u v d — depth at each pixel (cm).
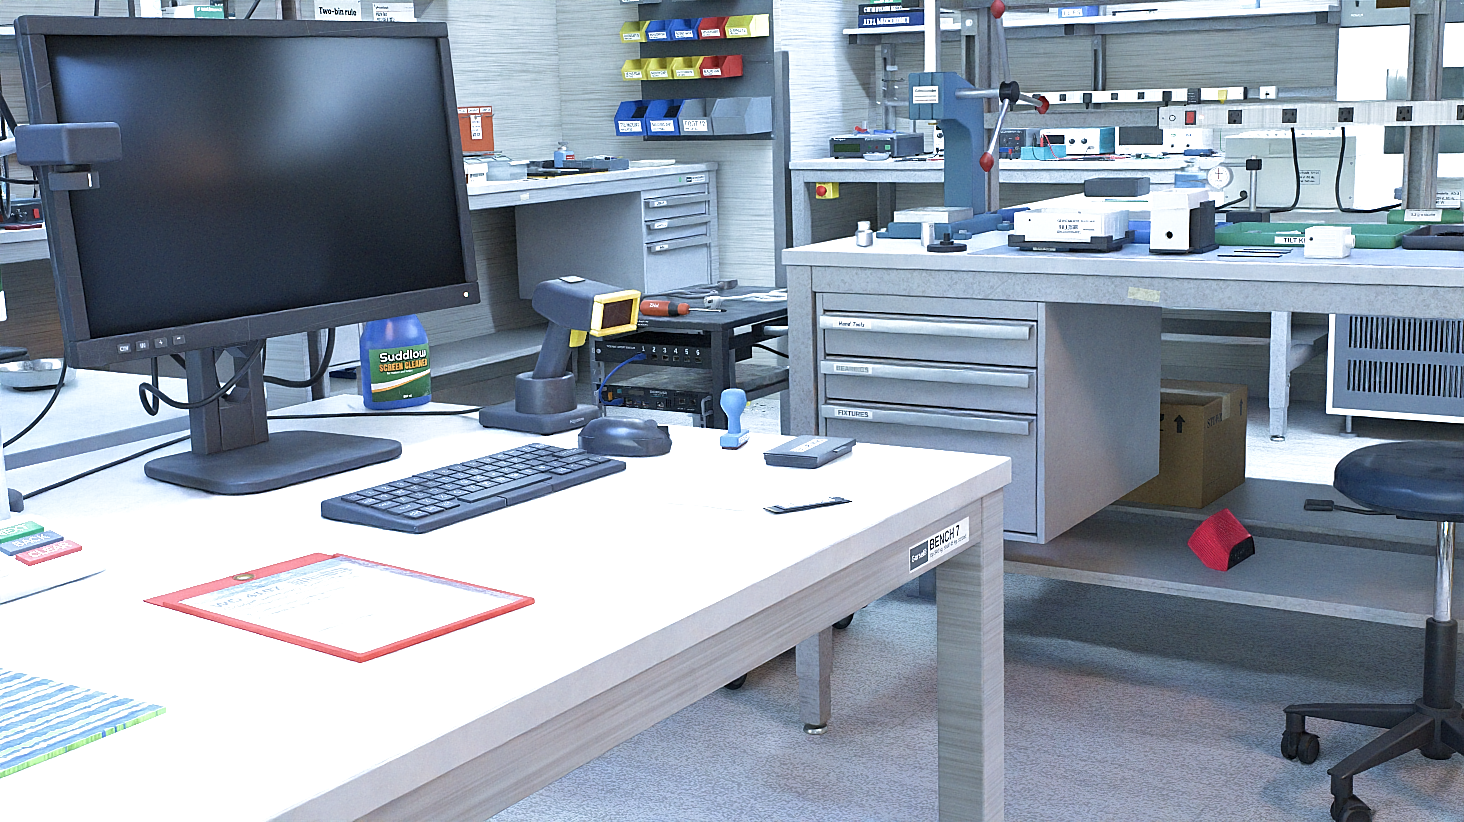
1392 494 268.5
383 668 113.5
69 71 150.3
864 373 301.6
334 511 152.7
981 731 171.4
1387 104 312.7
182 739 102.1
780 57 638.1
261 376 180.5
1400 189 375.0
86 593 133.0
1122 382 318.0
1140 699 336.6
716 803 293.7
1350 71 544.0
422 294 182.4
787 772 306.0
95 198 152.2
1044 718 328.0
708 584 130.2
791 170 642.3
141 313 155.9
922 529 156.3
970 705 171.5
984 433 294.1
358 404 210.2
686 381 353.0
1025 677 350.6
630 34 653.9
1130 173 574.4
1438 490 264.7
